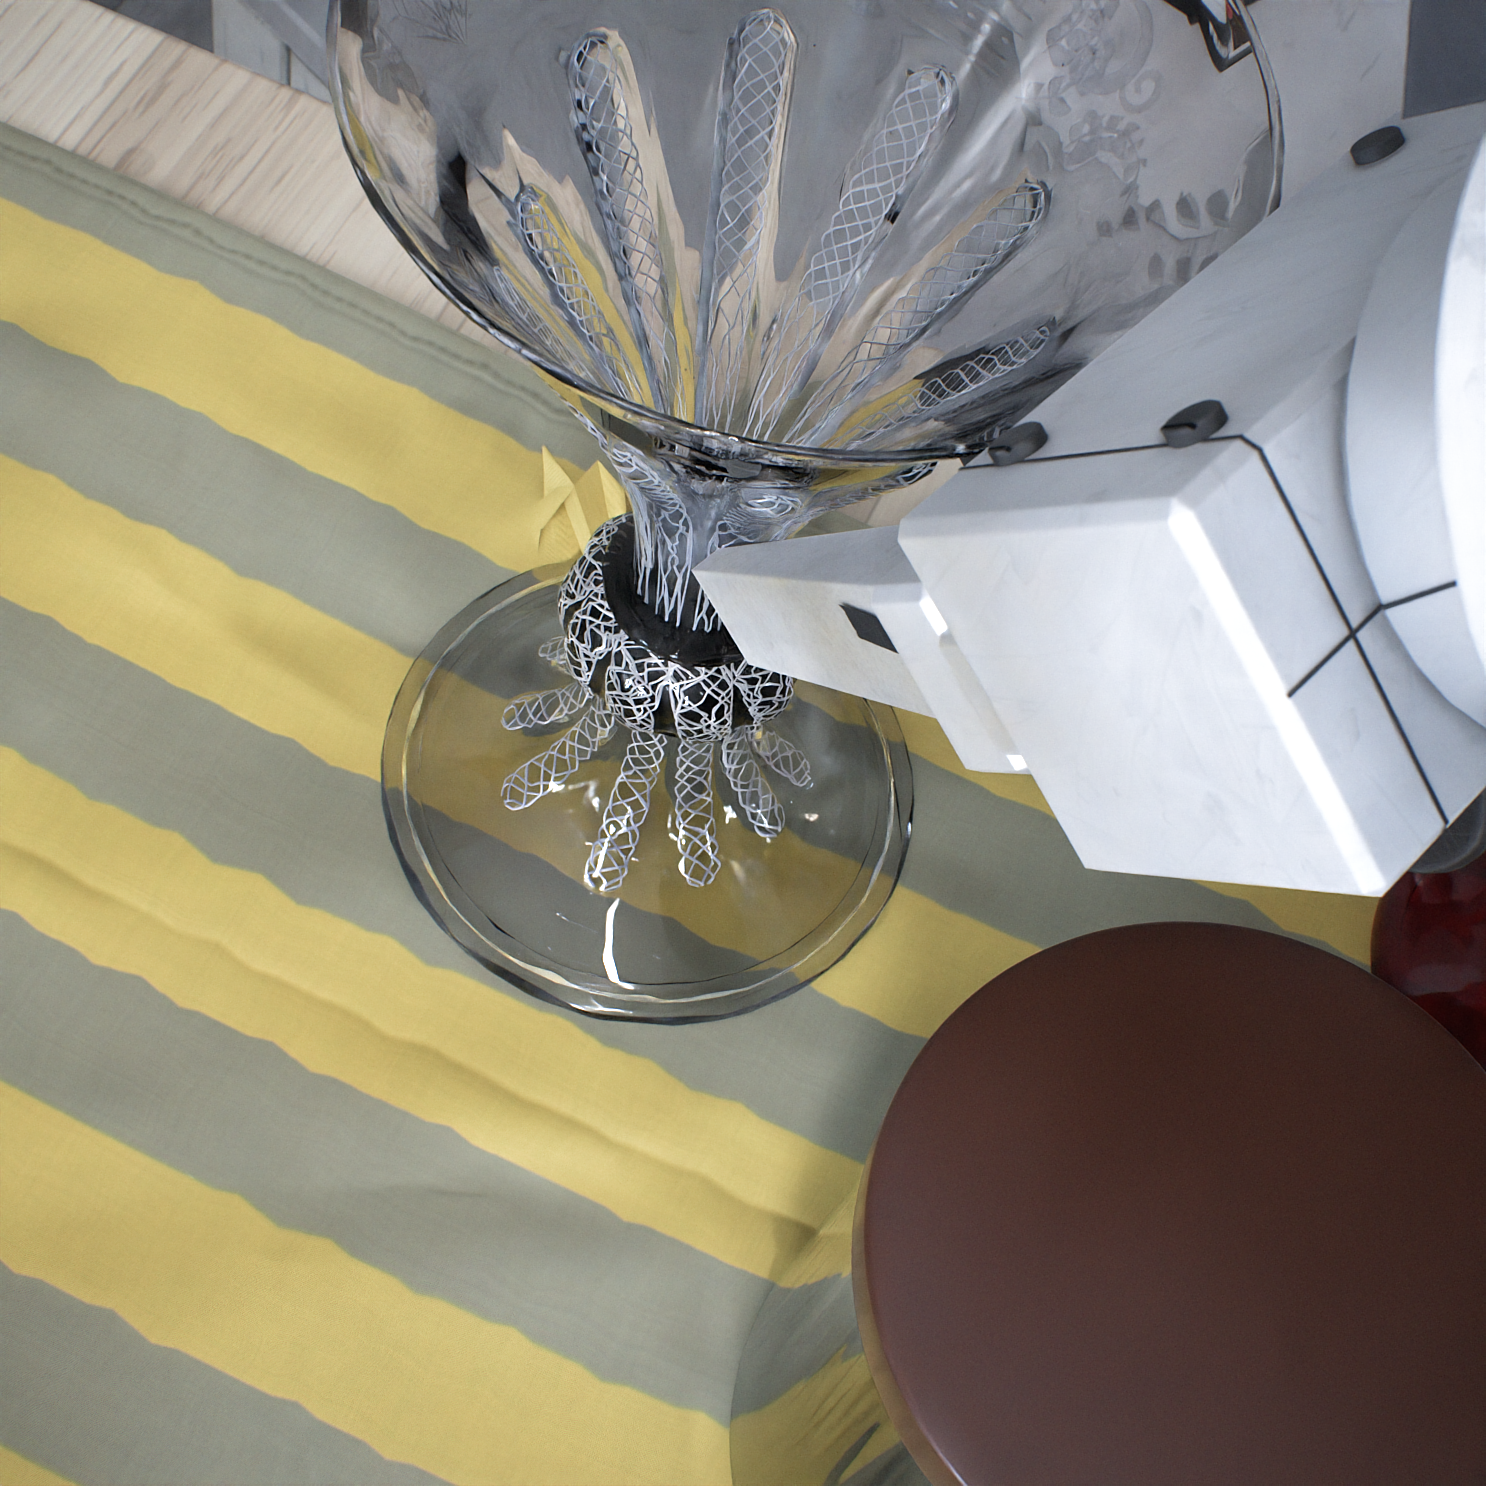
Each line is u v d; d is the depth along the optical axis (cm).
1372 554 24.0
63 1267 40.8
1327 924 46.8
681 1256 42.3
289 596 47.0
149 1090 42.4
